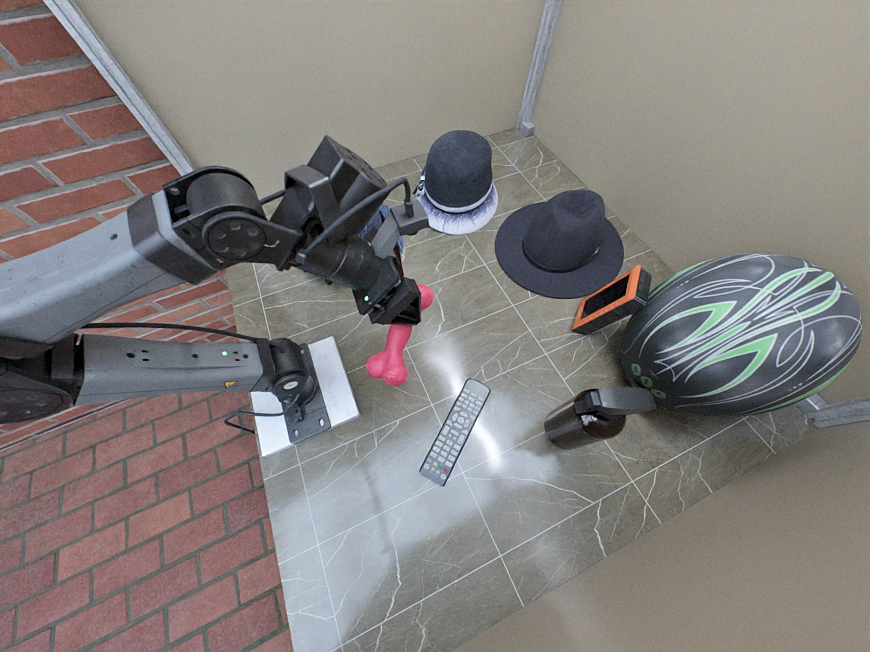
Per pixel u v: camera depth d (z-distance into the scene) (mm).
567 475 544
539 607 441
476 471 550
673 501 523
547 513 518
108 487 1287
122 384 324
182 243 243
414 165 944
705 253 667
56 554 1183
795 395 418
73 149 710
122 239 239
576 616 380
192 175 256
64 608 1107
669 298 490
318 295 729
